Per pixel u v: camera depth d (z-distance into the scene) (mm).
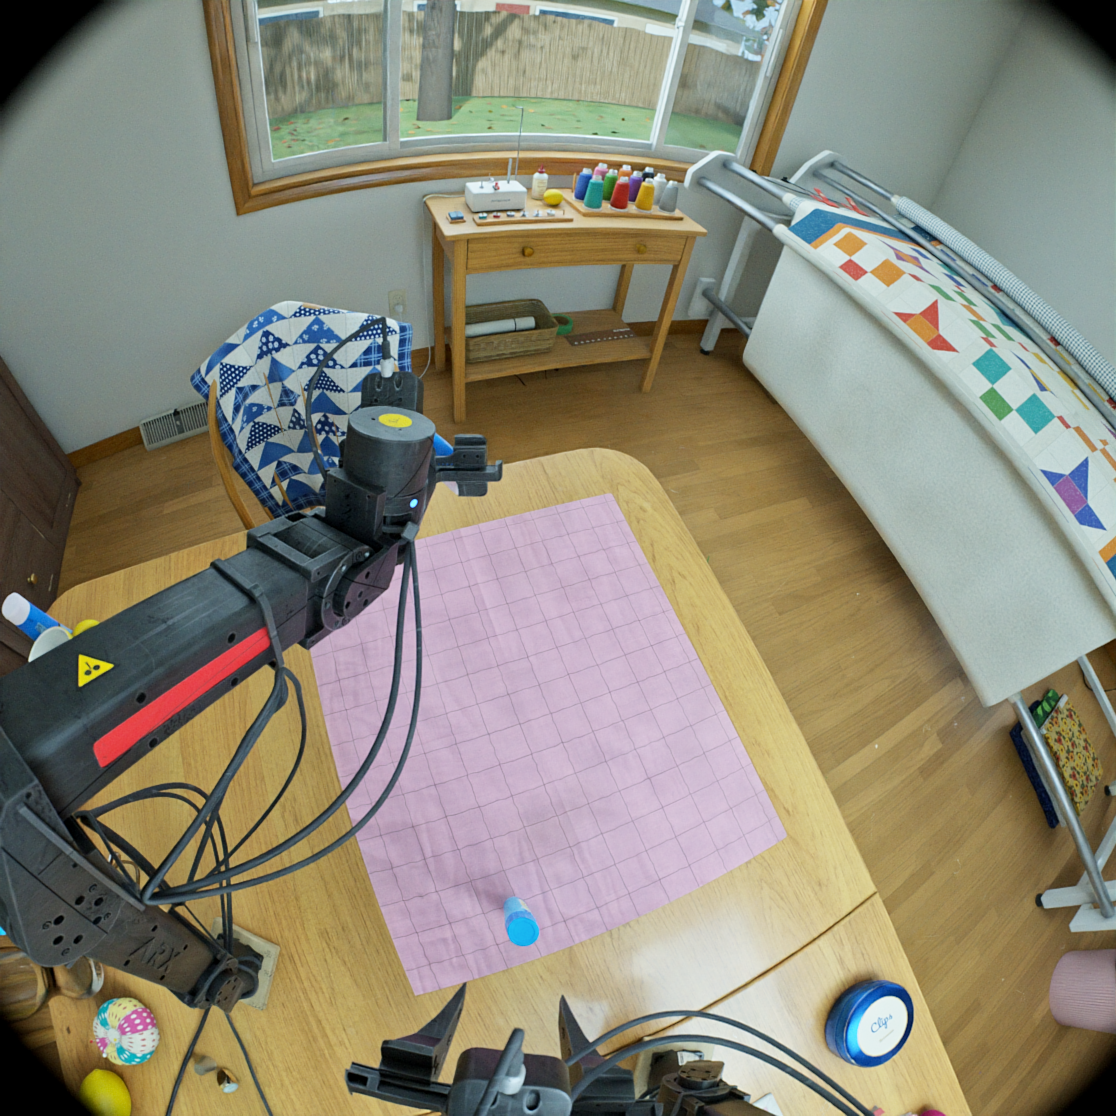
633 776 543
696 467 1903
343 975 375
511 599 642
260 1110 261
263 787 467
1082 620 842
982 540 1108
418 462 331
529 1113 120
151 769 441
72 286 995
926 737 1417
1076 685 1623
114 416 1455
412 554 338
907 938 1043
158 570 577
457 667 584
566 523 717
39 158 648
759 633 1552
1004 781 1345
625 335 1980
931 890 1128
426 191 1402
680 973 424
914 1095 321
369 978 379
